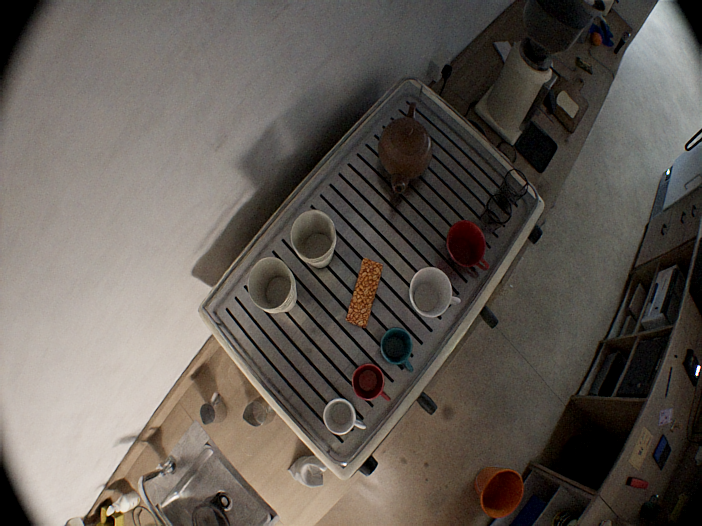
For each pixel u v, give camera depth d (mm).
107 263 524
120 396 808
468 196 807
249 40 499
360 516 1903
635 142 2382
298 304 765
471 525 1867
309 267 780
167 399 1082
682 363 1200
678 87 2573
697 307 1241
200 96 496
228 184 720
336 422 709
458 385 2051
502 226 792
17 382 401
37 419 494
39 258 366
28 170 282
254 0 444
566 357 2059
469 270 773
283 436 1145
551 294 2143
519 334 2099
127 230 529
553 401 2007
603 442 1696
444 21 1015
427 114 850
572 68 1420
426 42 1028
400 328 700
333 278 775
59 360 507
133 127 417
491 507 1750
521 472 1924
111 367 700
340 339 750
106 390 726
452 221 795
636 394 1357
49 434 557
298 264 782
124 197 481
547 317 2115
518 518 1743
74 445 687
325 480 1114
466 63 1425
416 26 903
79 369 583
